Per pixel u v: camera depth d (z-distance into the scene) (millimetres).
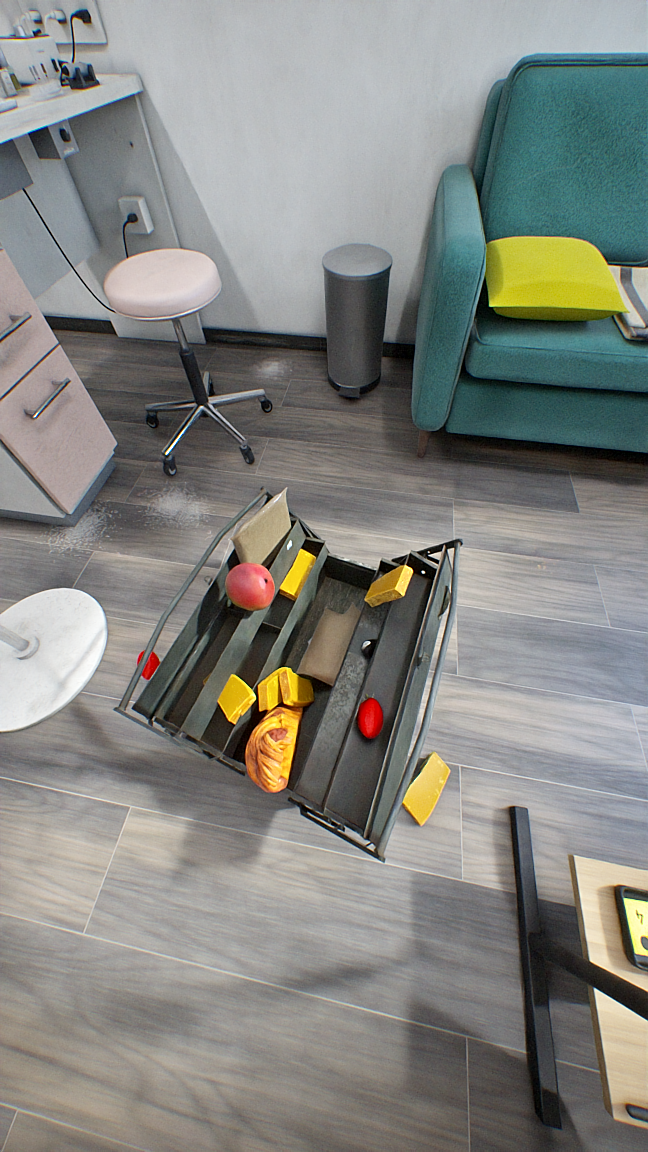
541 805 780
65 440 1073
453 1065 595
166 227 1458
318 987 643
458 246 836
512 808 762
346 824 585
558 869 724
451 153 1192
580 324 962
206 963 660
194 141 1272
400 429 1441
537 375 990
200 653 816
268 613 922
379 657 782
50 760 837
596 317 916
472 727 863
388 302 1552
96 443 1189
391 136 1185
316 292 1568
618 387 980
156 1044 610
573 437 1142
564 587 1059
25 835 763
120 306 972
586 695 899
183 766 827
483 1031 614
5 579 1096
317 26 1046
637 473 1298
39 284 1309
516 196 1042
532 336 952
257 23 1059
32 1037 616
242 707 734
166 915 695
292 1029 617
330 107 1159
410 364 1685
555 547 1134
